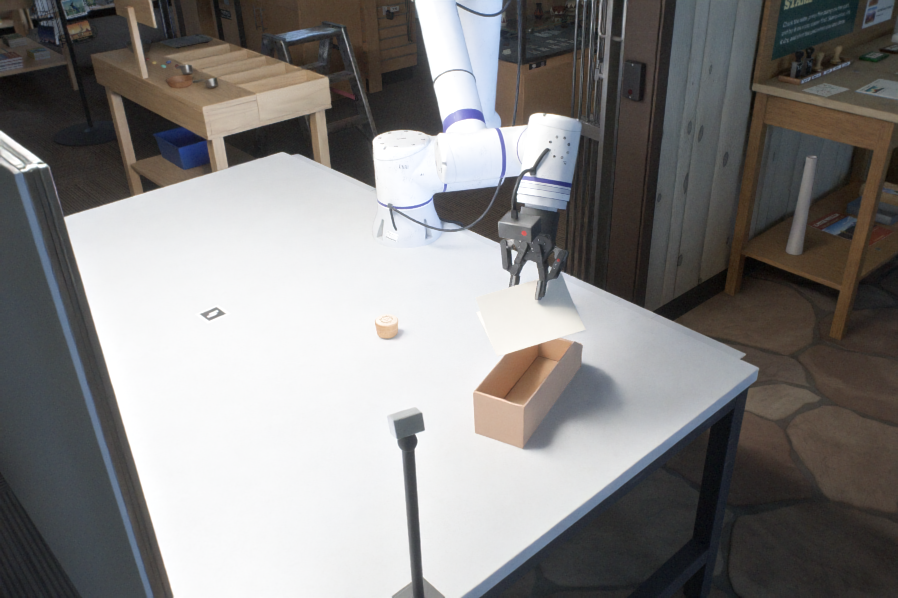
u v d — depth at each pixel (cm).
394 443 159.9
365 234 239.8
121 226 248.6
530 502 145.4
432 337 191.9
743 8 285.2
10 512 249.3
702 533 201.4
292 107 356.1
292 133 540.9
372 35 596.4
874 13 345.4
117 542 86.6
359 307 204.4
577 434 160.9
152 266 225.8
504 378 169.2
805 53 318.9
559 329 157.0
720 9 276.3
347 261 225.6
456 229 223.5
